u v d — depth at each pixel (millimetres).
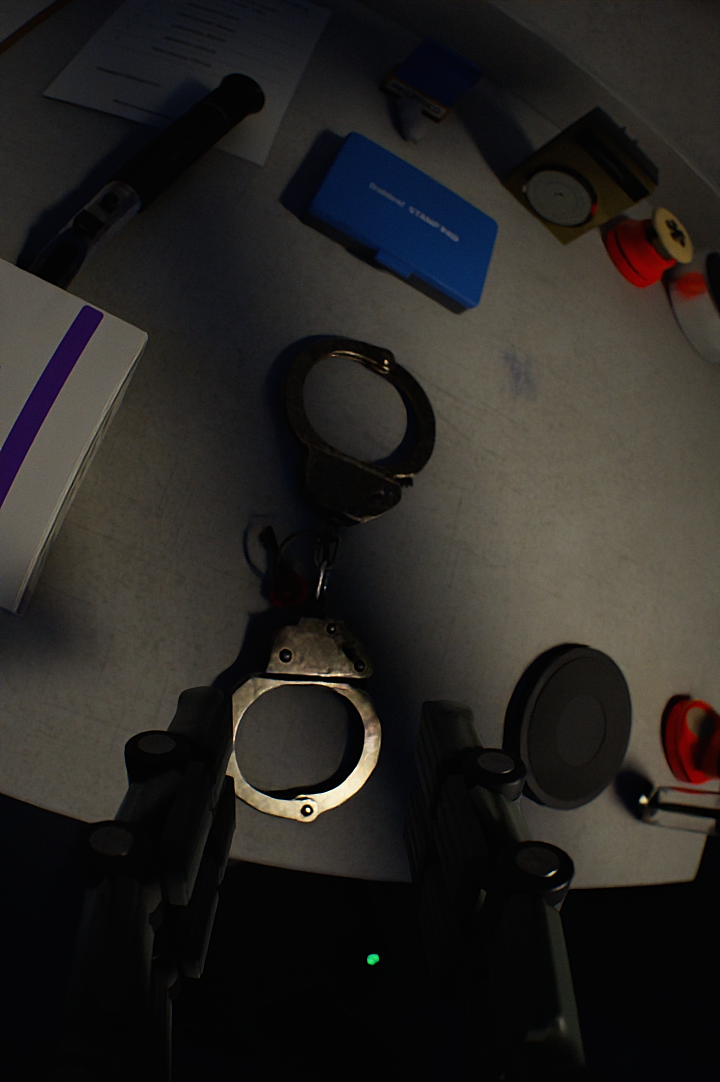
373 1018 1161
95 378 190
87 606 252
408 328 350
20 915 888
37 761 230
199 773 124
